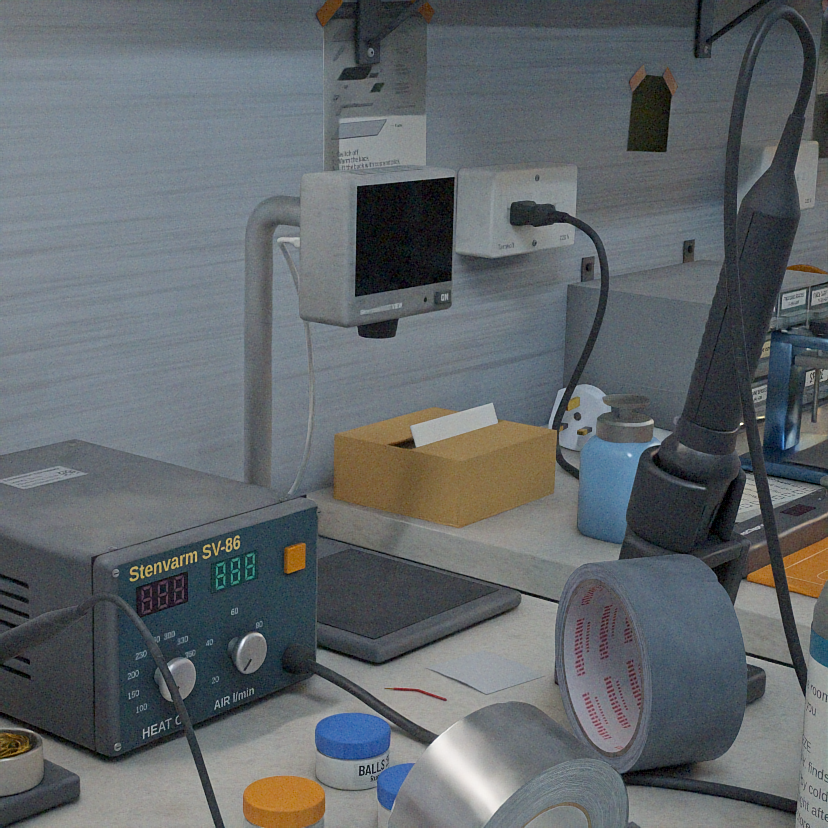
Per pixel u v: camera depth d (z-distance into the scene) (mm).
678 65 1675
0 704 907
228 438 1277
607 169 1609
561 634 905
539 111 1512
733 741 851
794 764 885
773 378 1460
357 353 1374
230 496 950
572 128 1554
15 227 1098
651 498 922
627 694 910
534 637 1053
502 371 1531
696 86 1707
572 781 680
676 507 915
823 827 720
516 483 1319
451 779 675
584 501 1249
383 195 1001
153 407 1214
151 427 1215
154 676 870
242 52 1226
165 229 1196
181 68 1184
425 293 1046
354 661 1007
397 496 1296
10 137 1084
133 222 1173
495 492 1297
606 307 1565
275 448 1318
